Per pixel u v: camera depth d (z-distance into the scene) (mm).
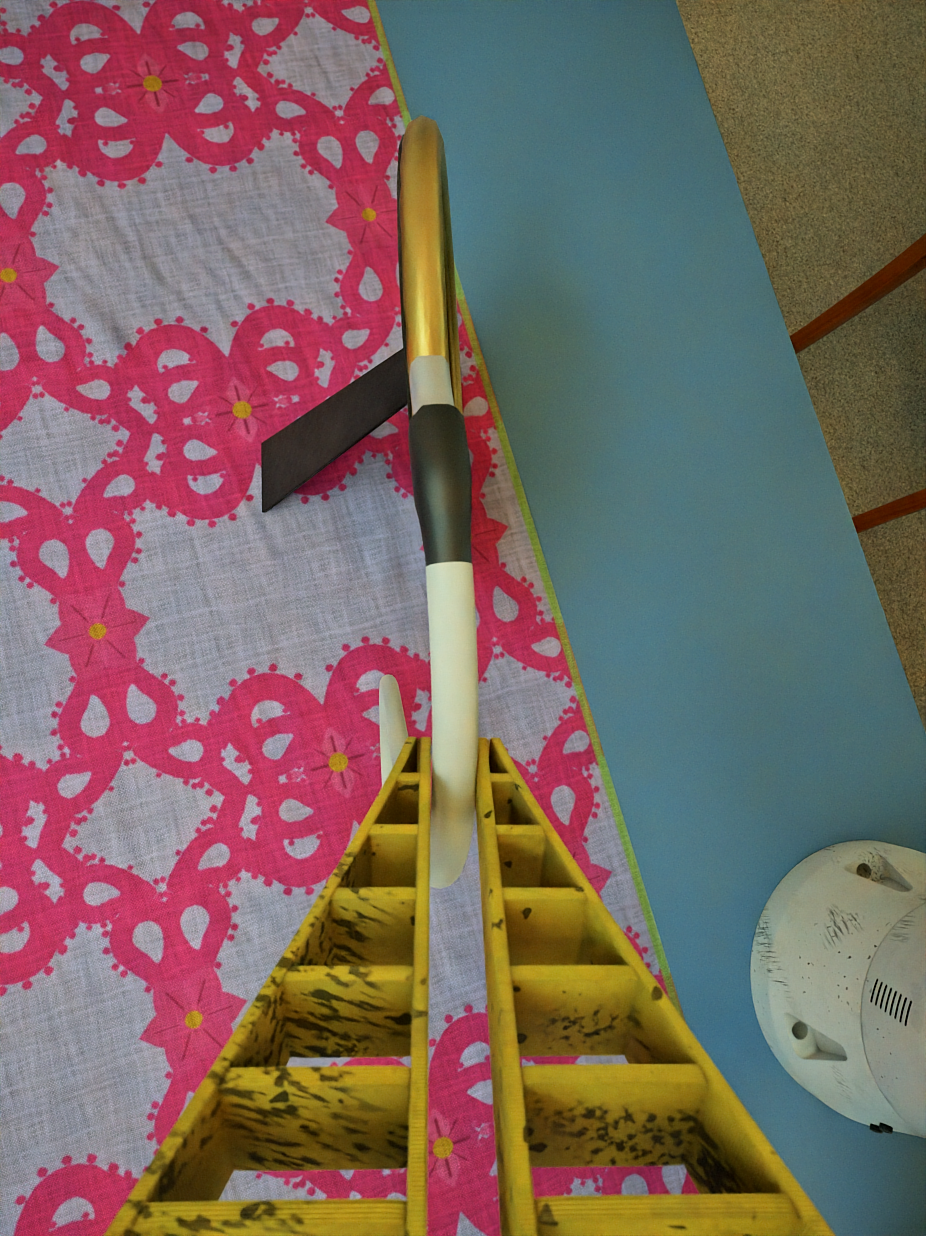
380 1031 94
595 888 433
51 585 411
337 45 479
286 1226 67
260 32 472
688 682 459
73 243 437
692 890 443
